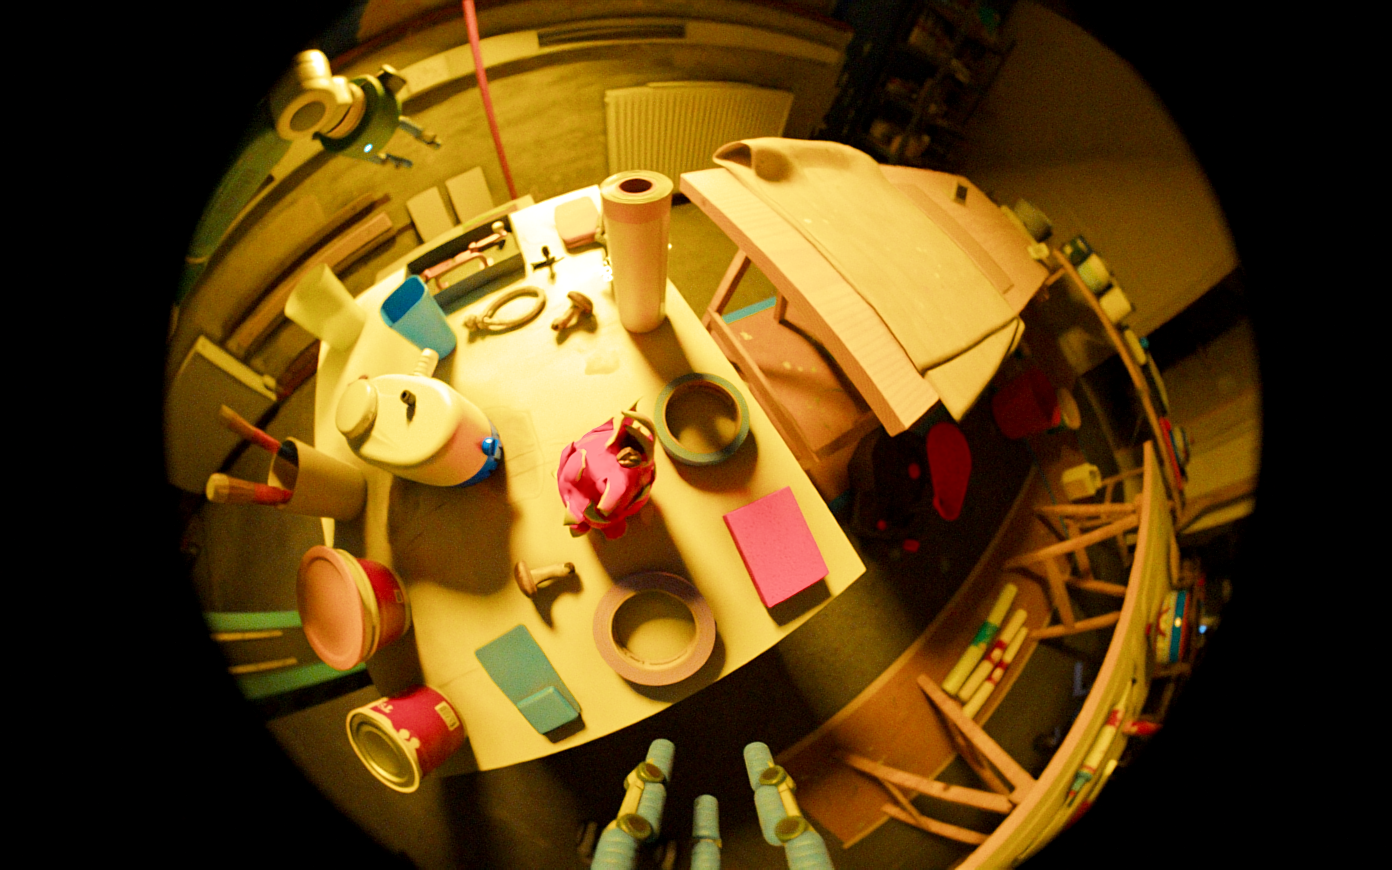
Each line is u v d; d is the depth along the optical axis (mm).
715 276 1418
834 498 1097
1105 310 786
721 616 270
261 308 461
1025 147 1308
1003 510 1180
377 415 194
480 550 256
